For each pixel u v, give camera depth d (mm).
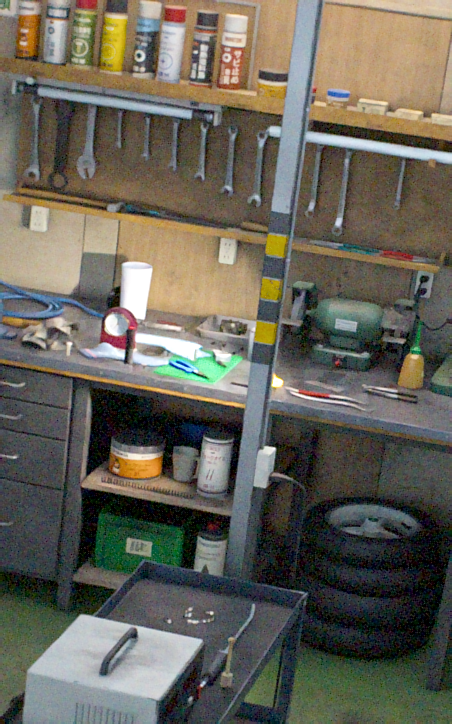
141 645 3102
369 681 4911
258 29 4998
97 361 4815
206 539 4989
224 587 3684
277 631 3534
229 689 3278
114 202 5258
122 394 5272
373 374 5001
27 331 4884
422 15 4877
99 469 5044
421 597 5020
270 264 3485
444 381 4907
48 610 5097
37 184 5295
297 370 4952
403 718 4729
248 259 5247
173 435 5247
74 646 3068
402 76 4949
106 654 2998
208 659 3383
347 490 5436
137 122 5154
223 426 4901
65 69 4943
